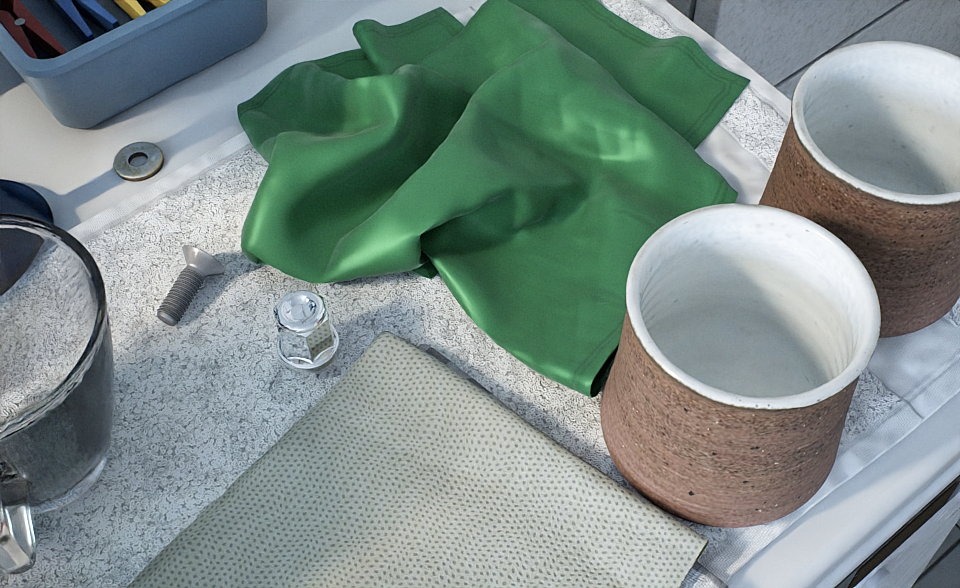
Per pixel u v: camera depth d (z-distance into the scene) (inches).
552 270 18.95
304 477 16.59
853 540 16.55
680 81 21.36
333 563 15.85
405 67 19.91
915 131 18.44
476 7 22.90
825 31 29.77
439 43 22.26
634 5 22.83
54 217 20.22
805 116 17.65
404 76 19.27
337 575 15.75
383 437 16.95
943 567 51.39
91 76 20.35
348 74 21.82
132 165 20.89
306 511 16.29
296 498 16.41
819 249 15.44
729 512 15.86
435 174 18.45
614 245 18.72
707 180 19.75
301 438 16.92
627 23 22.46
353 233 18.62
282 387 17.89
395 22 22.94
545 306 18.49
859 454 17.04
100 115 21.16
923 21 33.43
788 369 17.42
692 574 15.73
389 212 18.27
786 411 13.97
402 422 17.07
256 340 18.40
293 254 18.68
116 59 20.45
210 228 19.78
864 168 19.50
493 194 18.43
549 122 20.36
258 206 18.56
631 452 16.16
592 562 15.77
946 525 23.47
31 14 22.42
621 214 19.00
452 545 15.98
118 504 16.80
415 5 23.22
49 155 21.07
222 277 19.15
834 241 15.25
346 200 19.37
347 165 18.80
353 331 18.46
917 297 17.34
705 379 17.38
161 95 21.90
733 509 15.80
